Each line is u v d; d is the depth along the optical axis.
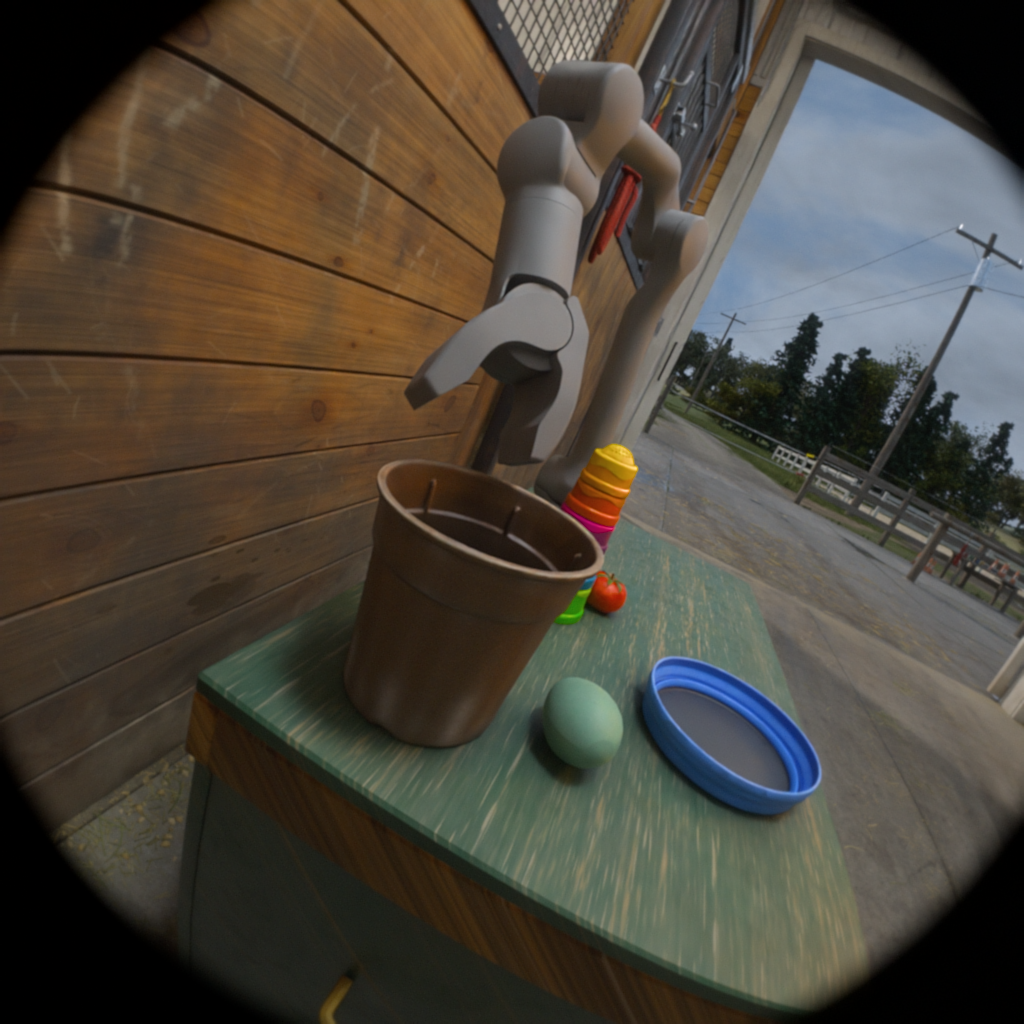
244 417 0.620
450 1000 0.321
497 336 0.349
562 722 0.362
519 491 0.423
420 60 0.577
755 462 19.082
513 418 0.430
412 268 0.796
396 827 0.288
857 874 1.127
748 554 4.034
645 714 0.470
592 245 1.240
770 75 2.662
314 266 0.621
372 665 0.327
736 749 0.474
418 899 0.295
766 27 2.569
